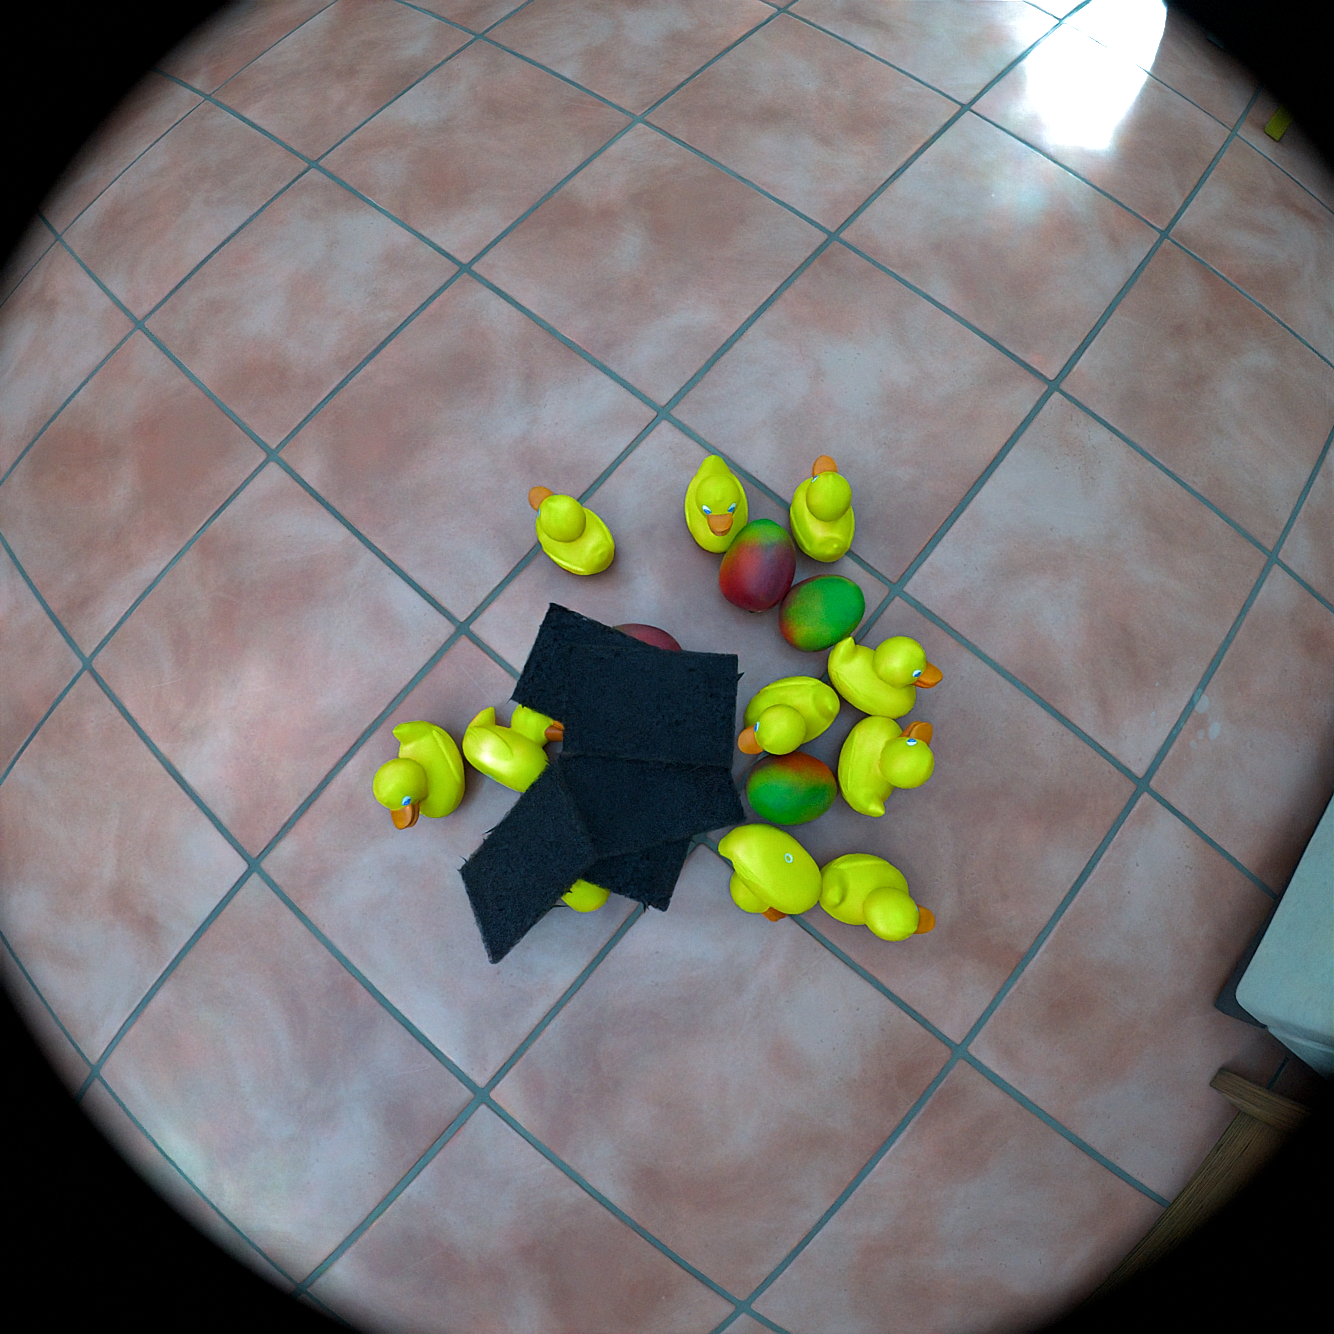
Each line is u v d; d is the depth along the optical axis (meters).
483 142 0.827
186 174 0.832
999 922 0.616
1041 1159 0.566
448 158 0.821
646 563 0.696
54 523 0.715
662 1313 0.538
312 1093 0.584
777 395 0.738
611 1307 0.539
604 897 0.582
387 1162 0.570
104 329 0.775
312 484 0.719
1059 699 0.662
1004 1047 0.591
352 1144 0.573
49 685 0.672
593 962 0.614
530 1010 0.602
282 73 0.875
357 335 0.761
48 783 0.647
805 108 0.835
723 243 0.784
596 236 0.788
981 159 0.816
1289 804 0.635
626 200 0.800
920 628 0.679
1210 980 0.599
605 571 0.695
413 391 0.743
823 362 0.747
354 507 0.713
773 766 0.584
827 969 0.609
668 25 0.876
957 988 0.603
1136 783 0.645
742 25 0.875
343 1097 0.583
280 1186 0.561
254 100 0.863
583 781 0.599
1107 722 0.657
